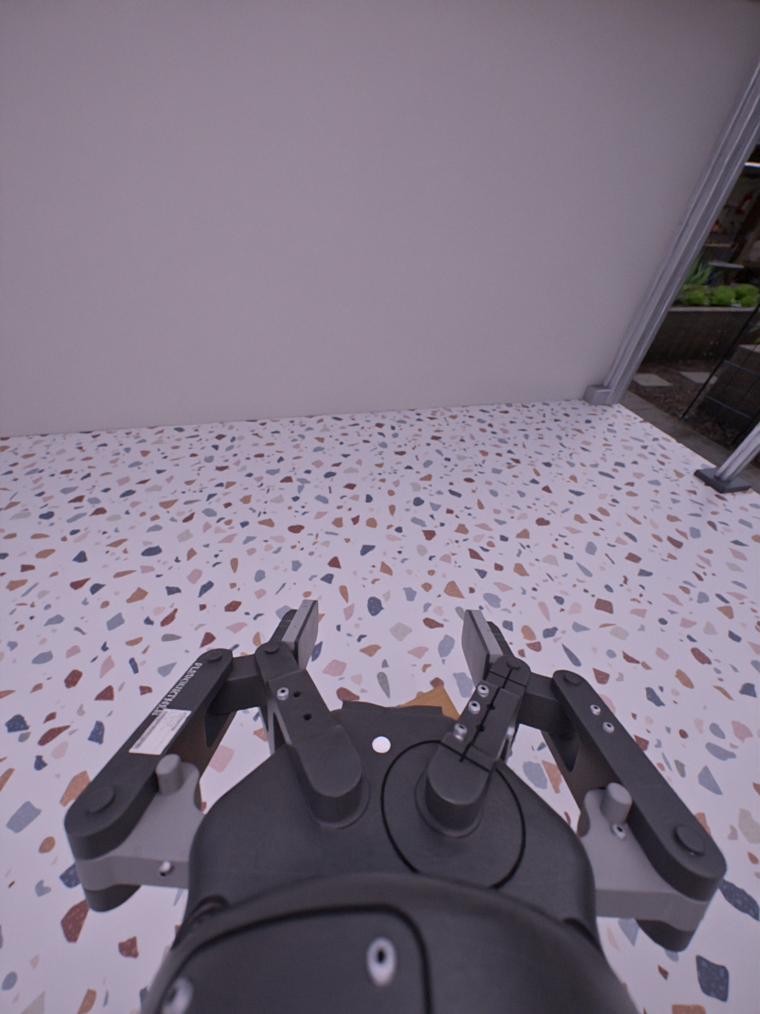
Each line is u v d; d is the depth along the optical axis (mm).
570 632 375
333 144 462
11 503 508
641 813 73
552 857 65
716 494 565
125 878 69
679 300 3816
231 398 677
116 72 388
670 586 424
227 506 514
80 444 633
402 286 597
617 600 407
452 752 77
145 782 74
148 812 75
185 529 477
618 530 496
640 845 73
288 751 84
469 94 452
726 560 458
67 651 346
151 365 609
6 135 403
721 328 3527
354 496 539
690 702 323
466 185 518
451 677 337
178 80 400
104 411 648
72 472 568
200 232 499
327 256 548
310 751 76
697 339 3572
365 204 512
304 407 718
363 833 68
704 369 3538
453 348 690
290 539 468
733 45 461
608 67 456
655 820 72
